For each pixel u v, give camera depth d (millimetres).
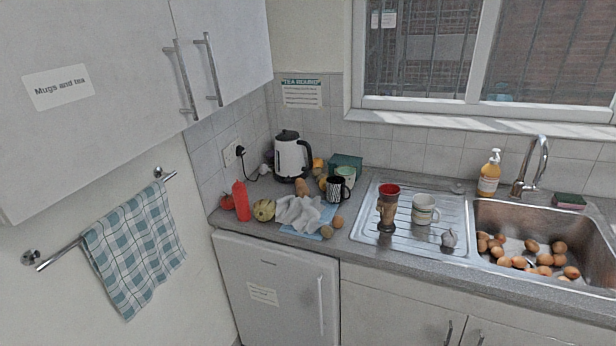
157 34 602
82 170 505
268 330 1512
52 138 458
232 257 1326
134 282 918
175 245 1059
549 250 1234
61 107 464
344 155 1519
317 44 1393
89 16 483
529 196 1266
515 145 1268
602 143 1149
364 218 1224
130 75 561
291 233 1180
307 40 1402
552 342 965
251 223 1253
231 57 826
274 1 1375
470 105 1387
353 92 1569
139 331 1060
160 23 605
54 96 452
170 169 1092
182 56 611
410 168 1499
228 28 798
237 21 829
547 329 949
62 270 798
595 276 1052
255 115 1555
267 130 1691
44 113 444
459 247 1065
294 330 1417
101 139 527
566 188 1271
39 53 429
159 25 604
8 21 394
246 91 913
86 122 500
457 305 1043
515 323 985
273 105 1631
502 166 1328
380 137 1482
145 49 582
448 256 1026
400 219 1213
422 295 1083
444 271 978
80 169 501
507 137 1265
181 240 1192
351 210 1278
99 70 508
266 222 1252
